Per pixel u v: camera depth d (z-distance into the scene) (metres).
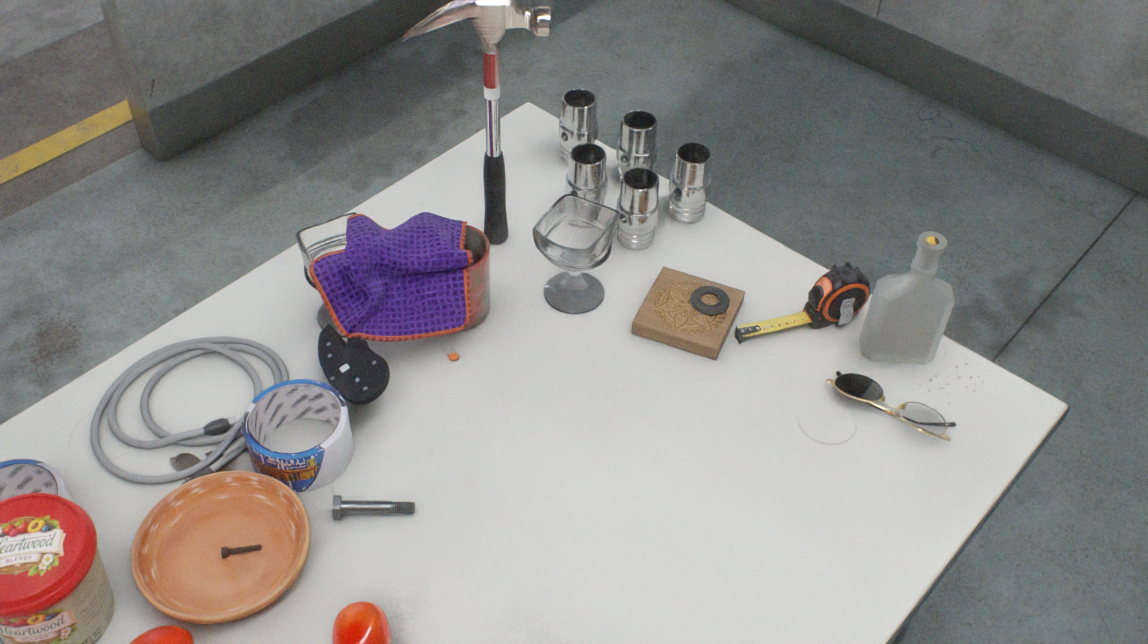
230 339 1.237
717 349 1.233
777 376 1.232
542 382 1.216
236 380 1.206
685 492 1.122
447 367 1.227
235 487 1.093
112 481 1.111
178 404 1.181
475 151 1.491
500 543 1.075
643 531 1.089
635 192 1.301
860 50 2.972
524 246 1.365
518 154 1.489
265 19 2.648
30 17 3.038
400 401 1.192
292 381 1.137
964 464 1.156
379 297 1.171
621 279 1.330
